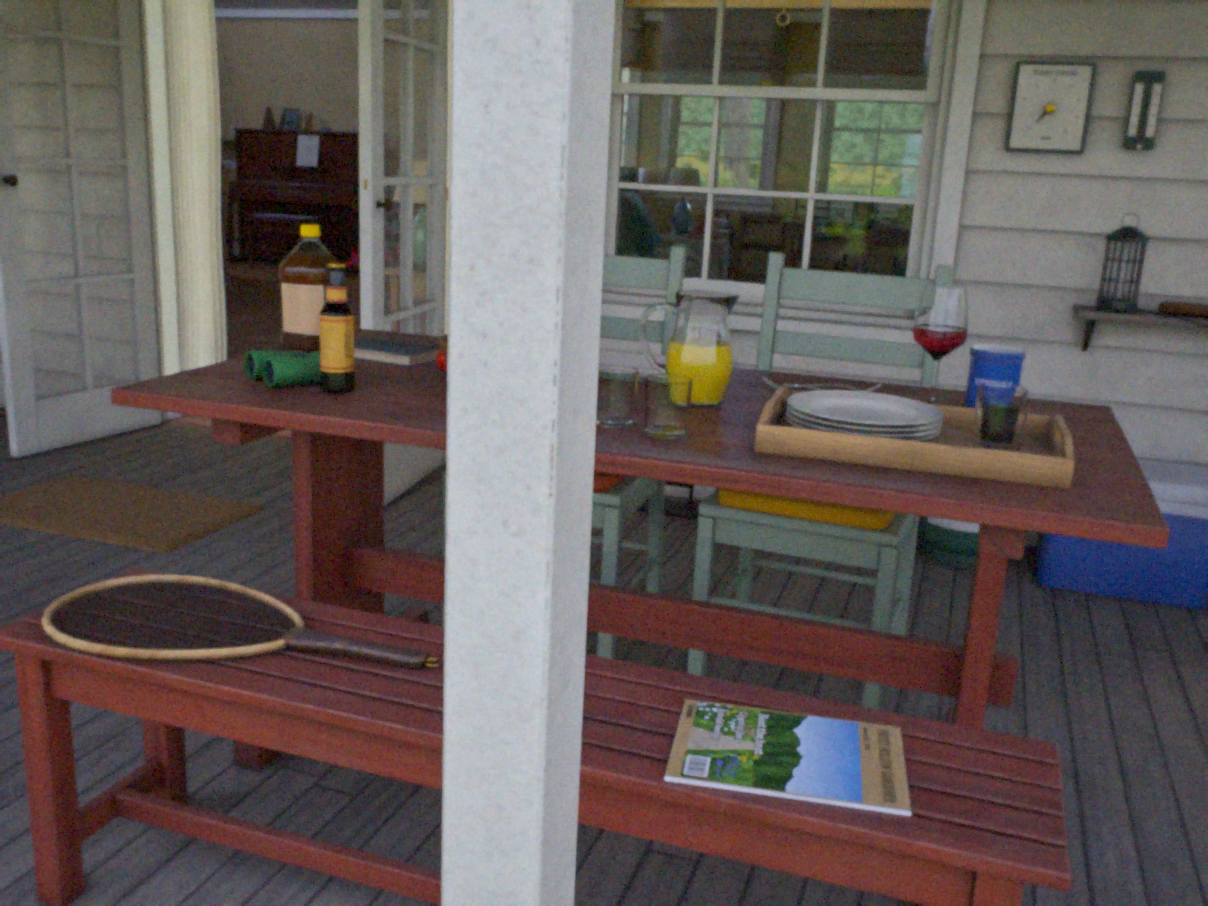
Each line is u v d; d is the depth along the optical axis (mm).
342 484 2336
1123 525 1478
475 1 837
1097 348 3510
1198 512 3151
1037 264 3503
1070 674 2756
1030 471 1632
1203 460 3470
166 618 1743
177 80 4599
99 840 1928
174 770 1971
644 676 1624
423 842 1965
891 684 2057
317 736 1525
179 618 1745
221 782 2119
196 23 4527
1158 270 3397
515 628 949
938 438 1857
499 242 874
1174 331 3420
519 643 951
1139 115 3299
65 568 3122
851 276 2644
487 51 843
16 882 1810
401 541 3464
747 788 1337
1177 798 2222
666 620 2176
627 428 1862
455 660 976
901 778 1376
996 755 1450
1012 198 3486
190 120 4619
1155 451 3510
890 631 2516
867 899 1869
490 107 852
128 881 1825
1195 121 3287
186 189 4699
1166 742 2443
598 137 900
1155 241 3390
